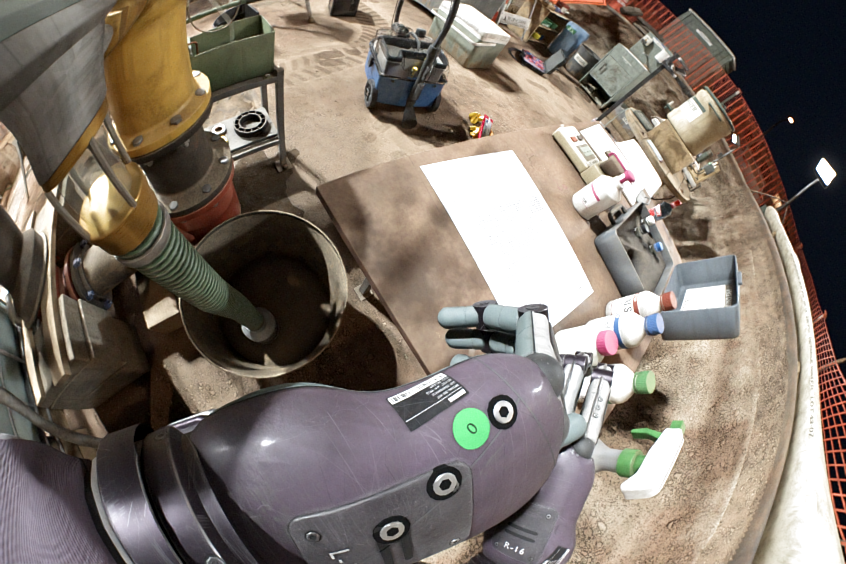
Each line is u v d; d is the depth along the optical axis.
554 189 0.543
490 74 1.925
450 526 0.055
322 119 1.281
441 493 0.052
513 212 0.478
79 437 0.331
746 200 1.521
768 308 0.655
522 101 1.952
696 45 1.230
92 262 0.528
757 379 0.510
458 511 0.055
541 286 0.458
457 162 0.464
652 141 1.191
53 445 0.241
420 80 1.175
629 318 0.386
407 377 1.121
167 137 0.374
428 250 0.402
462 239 0.426
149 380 0.782
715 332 0.362
